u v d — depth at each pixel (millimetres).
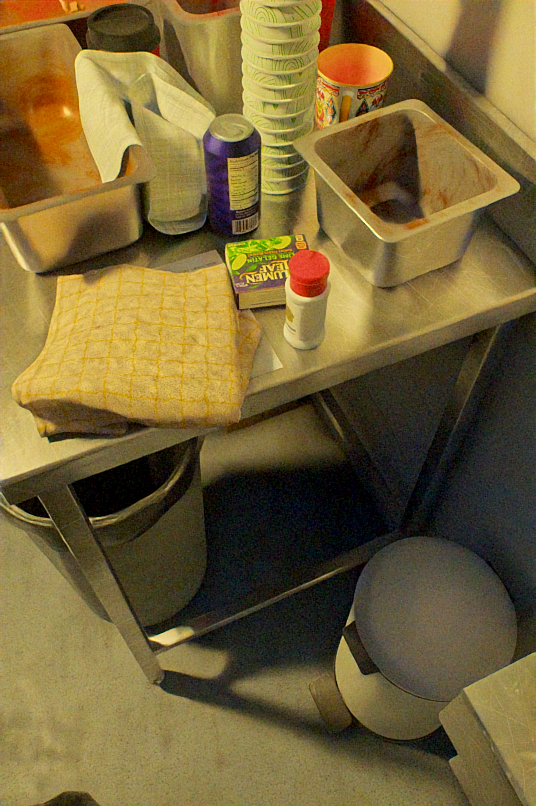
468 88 755
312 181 820
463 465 1086
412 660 956
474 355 846
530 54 672
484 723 479
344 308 703
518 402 888
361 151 745
